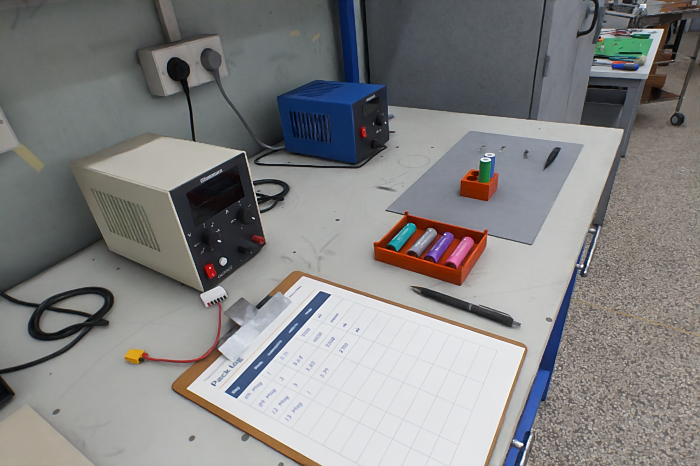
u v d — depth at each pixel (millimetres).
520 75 1103
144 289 623
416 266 594
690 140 2954
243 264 653
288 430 415
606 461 1247
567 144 904
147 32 757
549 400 1424
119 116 752
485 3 1064
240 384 465
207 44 810
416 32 1192
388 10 1203
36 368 514
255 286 607
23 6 605
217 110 920
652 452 1257
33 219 679
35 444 420
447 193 775
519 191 758
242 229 627
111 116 740
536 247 624
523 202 727
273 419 426
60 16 644
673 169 2639
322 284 592
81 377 497
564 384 1469
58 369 510
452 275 567
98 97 716
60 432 439
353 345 496
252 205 632
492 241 646
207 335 535
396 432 403
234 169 586
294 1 1030
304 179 880
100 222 666
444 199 758
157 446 417
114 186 577
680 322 1647
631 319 1681
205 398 454
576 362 1538
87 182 618
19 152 642
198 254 570
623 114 1909
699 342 1563
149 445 418
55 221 706
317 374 467
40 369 512
